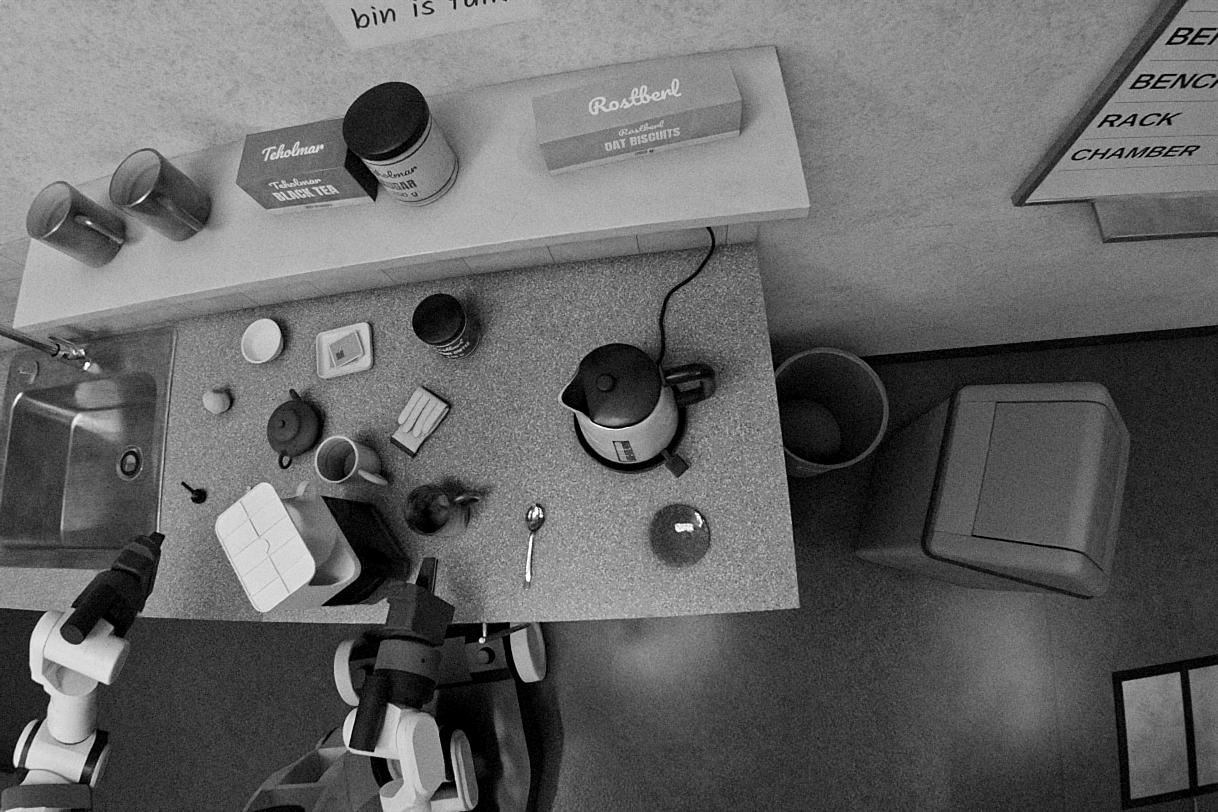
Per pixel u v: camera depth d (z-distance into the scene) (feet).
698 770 5.709
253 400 4.052
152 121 2.418
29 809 2.507
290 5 1.957
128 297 2.504
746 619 5.971
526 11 2.072
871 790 5.379
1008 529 3.503
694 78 2.032
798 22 2.136
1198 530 5.305
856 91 2.489
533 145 2.305
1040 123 2.631
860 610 5.797
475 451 3.700
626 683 6.024
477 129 2.368
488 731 5.608
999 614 5.536
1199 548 5.264
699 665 5.946
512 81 2.398
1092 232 3.635
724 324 3.617
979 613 5.576
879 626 5.729
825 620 5.835
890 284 4.412
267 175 2.194
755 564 3.284
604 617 3.357
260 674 6.680
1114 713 5.093
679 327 3.660
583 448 3.518
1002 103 2.515
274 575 2.674
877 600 5.789
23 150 2.458
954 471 3.934
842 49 2.259
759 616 5.956
